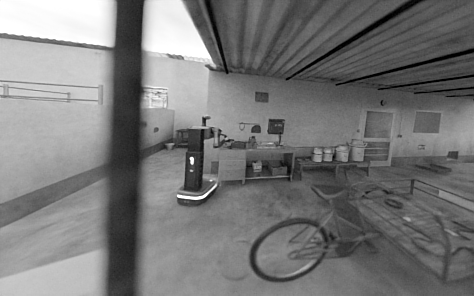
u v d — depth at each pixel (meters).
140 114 0.328
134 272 0.348
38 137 1.635
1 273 1.044
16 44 4.111
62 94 4.412
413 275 1.165
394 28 1.213
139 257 0.361
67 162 1.938
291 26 1.246
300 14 1.081
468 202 1.425
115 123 0.299
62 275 1.046
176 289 1.000
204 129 1.962
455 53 1.511
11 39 4.081
